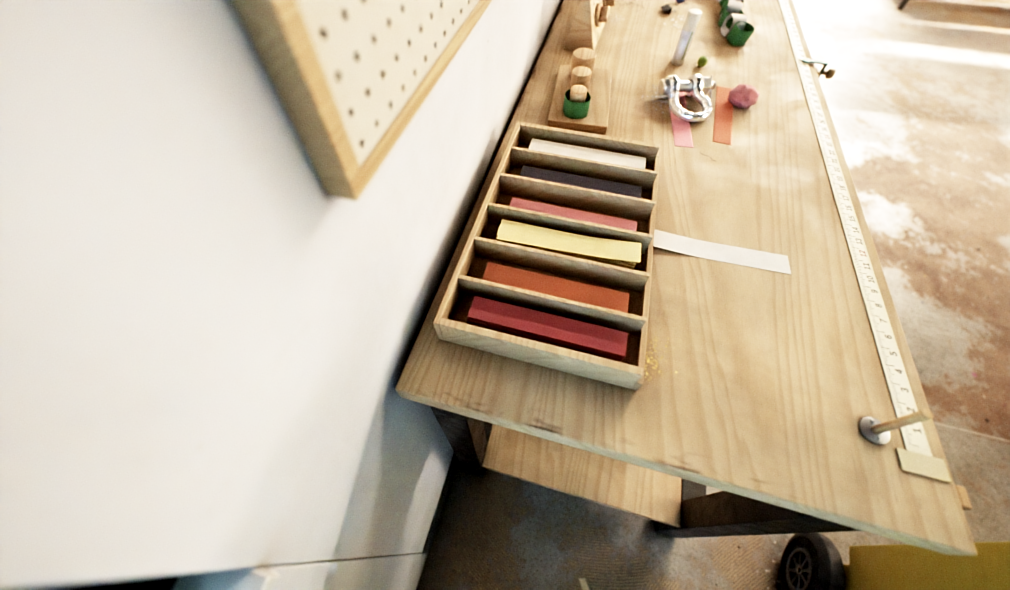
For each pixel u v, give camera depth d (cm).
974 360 136.0
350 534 50.1
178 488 23.0
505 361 52.4
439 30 37.7
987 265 158.8
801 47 99.1
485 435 94.4
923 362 135.7
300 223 28.2
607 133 80.0
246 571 31.8
